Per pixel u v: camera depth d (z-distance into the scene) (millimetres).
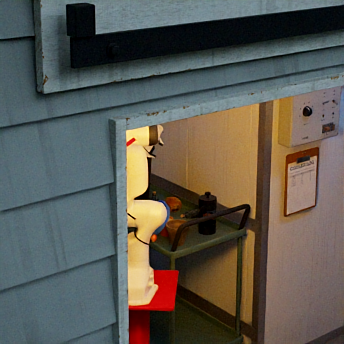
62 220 1221
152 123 1271
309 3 1417
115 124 1227
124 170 1256
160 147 4647
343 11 1413
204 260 4521
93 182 1232
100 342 1322
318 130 4100
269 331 4343
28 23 1107
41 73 1117
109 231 1277
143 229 3442
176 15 1238
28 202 1166
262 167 4042
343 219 4541
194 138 4405
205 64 1296
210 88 1358
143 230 3443
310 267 4447
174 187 4608
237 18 1261
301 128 4015
